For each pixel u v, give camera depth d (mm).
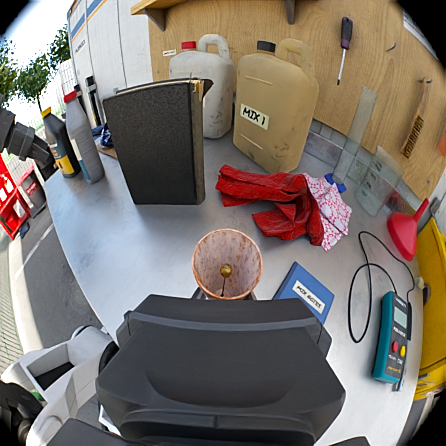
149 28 443
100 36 574
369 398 96
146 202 316
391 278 213
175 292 224
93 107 1085
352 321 184
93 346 305
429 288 153
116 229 285
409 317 138
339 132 411
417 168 214
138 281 231
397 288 196
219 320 68
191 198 306
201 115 211
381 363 111
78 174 407
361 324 177
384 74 160
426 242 217
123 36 543
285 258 255
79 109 256
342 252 258
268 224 284
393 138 250
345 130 367
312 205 261
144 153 238
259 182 291
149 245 267
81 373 214
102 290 217
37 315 764
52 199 346
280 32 285
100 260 246
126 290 221
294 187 258
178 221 296
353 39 162
